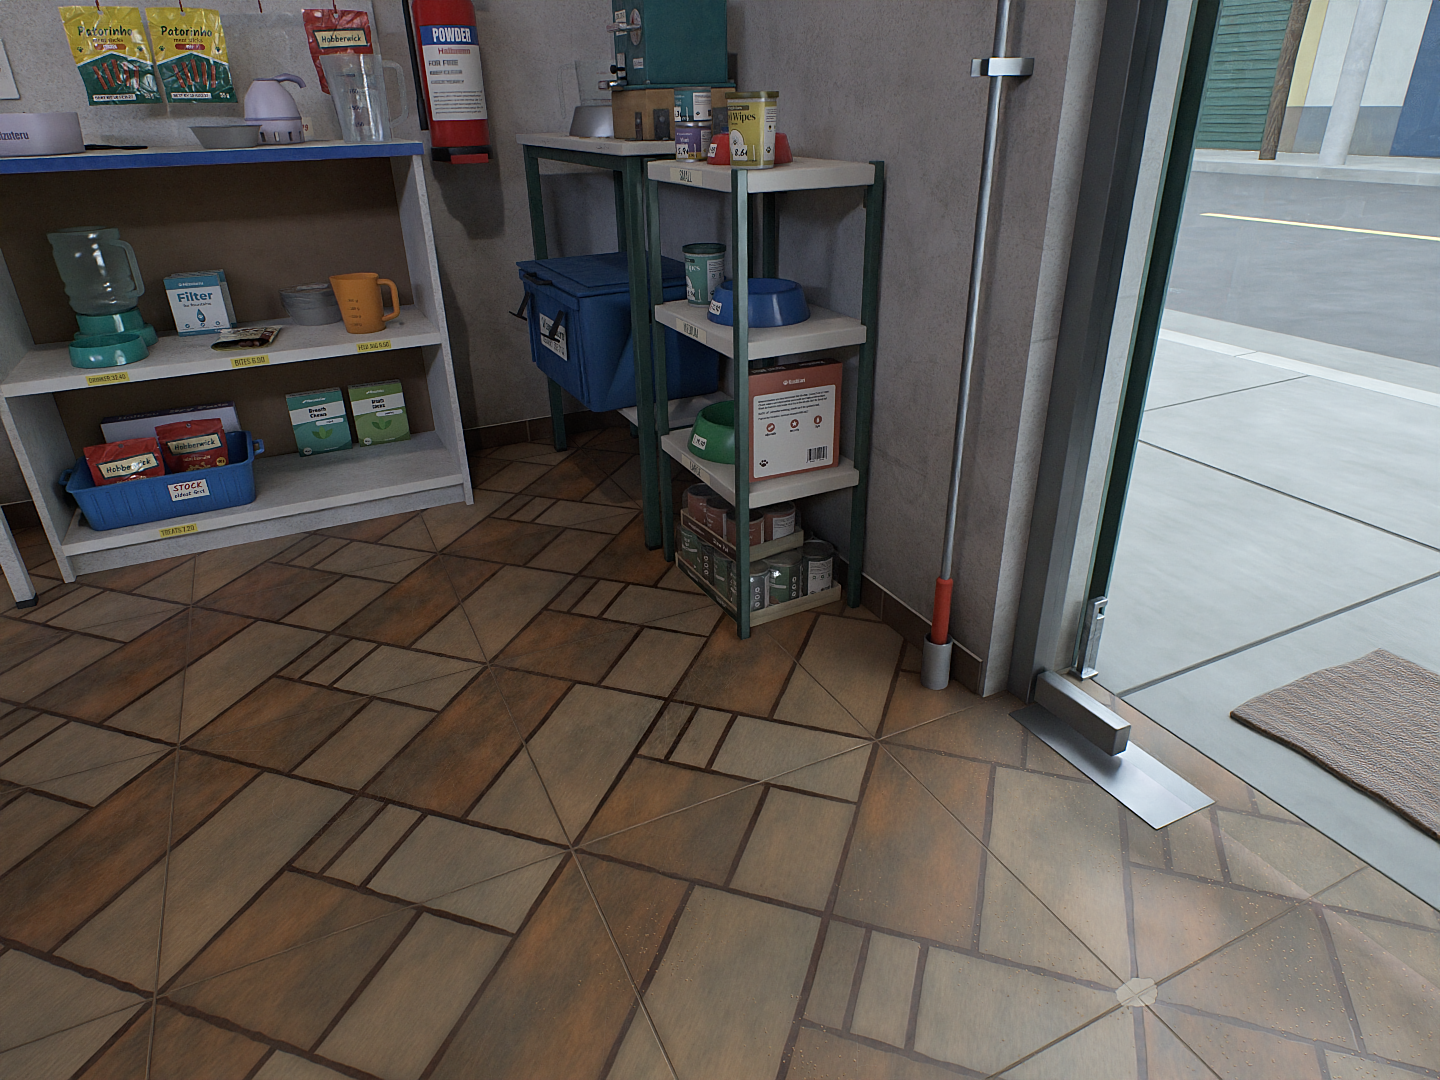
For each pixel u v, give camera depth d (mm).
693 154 1599
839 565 1865
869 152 1503
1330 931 1094
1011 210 1246
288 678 1629
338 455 2414
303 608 1855
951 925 1114
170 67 1936
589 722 1494
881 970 1059
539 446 2697
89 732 1499
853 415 1714
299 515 2170
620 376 2001
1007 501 1376
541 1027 1003
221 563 2047
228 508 2109
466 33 2111
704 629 1747
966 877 1182
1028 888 1163
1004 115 1221
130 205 2074
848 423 1735
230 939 1119
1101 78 1131
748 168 1398
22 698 1591
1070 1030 986
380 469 2314
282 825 1295
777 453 1630
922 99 1360
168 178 2086
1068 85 1125
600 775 1376
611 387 2002
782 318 1566
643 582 1923
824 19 1538
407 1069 963
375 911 1153
